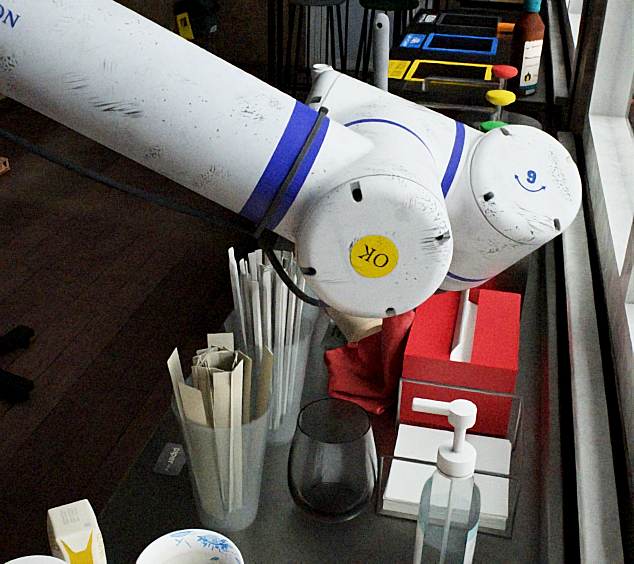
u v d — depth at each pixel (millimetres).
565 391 1177
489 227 648
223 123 509
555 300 1107
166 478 859
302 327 1130
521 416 839
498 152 649
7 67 494
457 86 2139
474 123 1345
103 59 493
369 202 498
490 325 969
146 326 2842
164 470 867
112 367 2620
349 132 546
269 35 4935
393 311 542
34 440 2295
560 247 1556
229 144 512
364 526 805
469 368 901
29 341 2718
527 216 640
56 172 4118
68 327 2826
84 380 2554
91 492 2119
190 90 505
